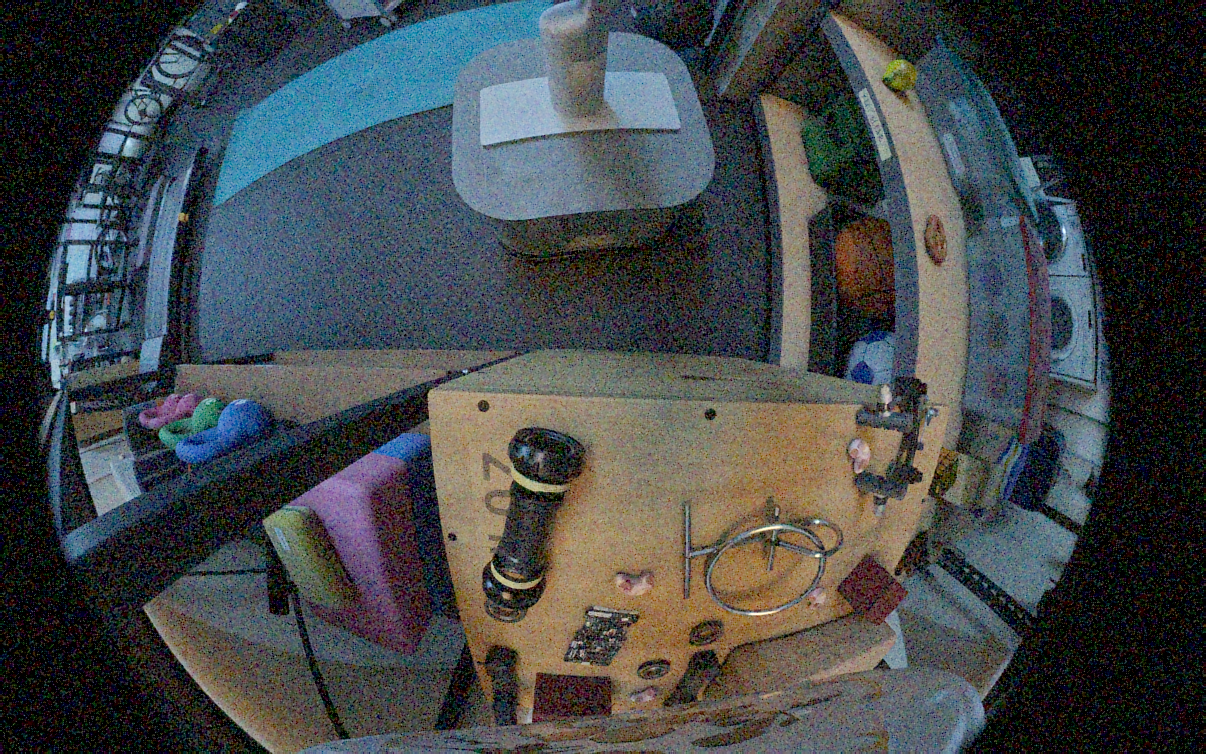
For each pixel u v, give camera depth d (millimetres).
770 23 287
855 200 564
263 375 343
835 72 345
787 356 647
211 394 356
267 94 610
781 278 622
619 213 479
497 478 200
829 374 548
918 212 232
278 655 230
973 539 346
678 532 203
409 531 261
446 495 204
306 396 345
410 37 602
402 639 226
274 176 707
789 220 593
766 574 210
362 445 155
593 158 442
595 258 754
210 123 593
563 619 221
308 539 180
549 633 225
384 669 298
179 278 777
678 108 416
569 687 221
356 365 715
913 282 259
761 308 757
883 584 166
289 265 770
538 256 714
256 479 79
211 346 830
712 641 216
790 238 601
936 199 221
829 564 209
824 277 553
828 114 391
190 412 310
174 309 721
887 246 384
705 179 440
